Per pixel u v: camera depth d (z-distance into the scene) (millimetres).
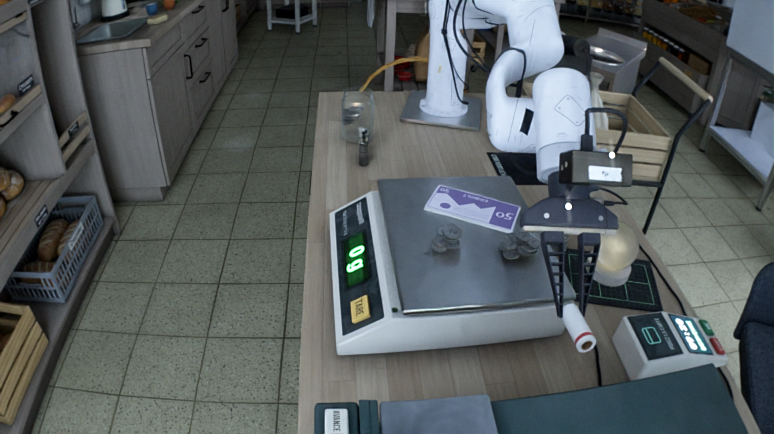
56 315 1681
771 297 1354
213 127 3249
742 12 2550
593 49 2421
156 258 2161
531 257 679
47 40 1676
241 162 2873
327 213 918
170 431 1459
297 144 3061
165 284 2028
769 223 2535
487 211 757
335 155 1093
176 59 2487
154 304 1928
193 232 2327
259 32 5204
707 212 2607
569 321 508
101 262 2114
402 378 629
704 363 557
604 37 2652
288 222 2417
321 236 863
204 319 1884
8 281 1680
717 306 1963
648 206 2632
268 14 5124
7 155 1648
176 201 2535
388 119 1249
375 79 3890
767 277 1347
